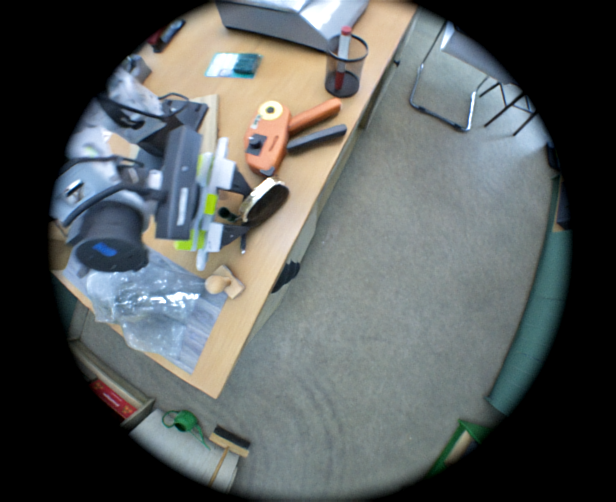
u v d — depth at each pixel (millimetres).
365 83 419
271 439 1179
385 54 429
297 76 421
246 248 383
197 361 362
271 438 1180
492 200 1332
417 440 1167
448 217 1320
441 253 1297
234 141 405
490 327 1242
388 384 1215
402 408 1196
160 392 1210
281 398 1211
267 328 1257
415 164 1359
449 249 1299
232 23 413
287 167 398
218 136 407
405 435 1173
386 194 1337
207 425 1188
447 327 1248
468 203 1330
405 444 1165
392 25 441
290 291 1279
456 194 1337
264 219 367
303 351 1242
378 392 1210
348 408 1201
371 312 1263
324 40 385
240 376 1226
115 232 148
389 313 1262
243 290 375
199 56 433
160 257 381
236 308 372
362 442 1173
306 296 1276
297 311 1267
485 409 1179
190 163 198
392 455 1157
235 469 1047
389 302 1268
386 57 428
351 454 1163
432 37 1494
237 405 1205
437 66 1454
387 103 1409
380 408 1198
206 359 362
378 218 1322
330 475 1145
